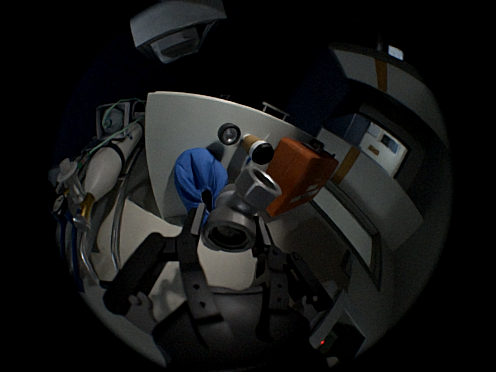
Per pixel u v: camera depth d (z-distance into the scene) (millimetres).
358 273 408
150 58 168
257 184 78
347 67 795
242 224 79
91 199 102
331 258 492
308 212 777
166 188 319
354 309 107
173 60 346
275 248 79
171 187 328
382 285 272
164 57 289
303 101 1241
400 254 458
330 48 603
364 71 591
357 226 1232
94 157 123
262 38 489
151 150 222
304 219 701
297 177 382
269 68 774
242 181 88
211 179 301
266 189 79
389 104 1094
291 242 526
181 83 576
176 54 318
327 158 432
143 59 236
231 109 269
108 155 175
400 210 700
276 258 72
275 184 102
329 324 89
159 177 282
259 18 281
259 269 77
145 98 484
